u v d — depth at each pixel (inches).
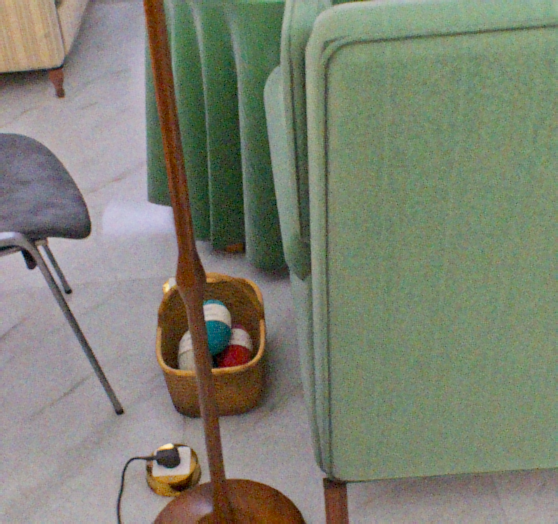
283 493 67.71
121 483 69.18
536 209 44.53
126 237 99.93
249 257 89.55
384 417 55.93
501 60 39.08
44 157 78.09
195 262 49.67
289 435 72.69
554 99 40.37
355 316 49.73
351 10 39.50
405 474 60.78
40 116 129.28
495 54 38.98
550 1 39.11
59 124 126.52
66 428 75.18
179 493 68.11
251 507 65.26
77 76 141.27
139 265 95.02
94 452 72.64
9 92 137.60
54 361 82.64
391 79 39.50
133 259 96.07
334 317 50.30
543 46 38.91
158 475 67.88
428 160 42.30
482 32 38.76
